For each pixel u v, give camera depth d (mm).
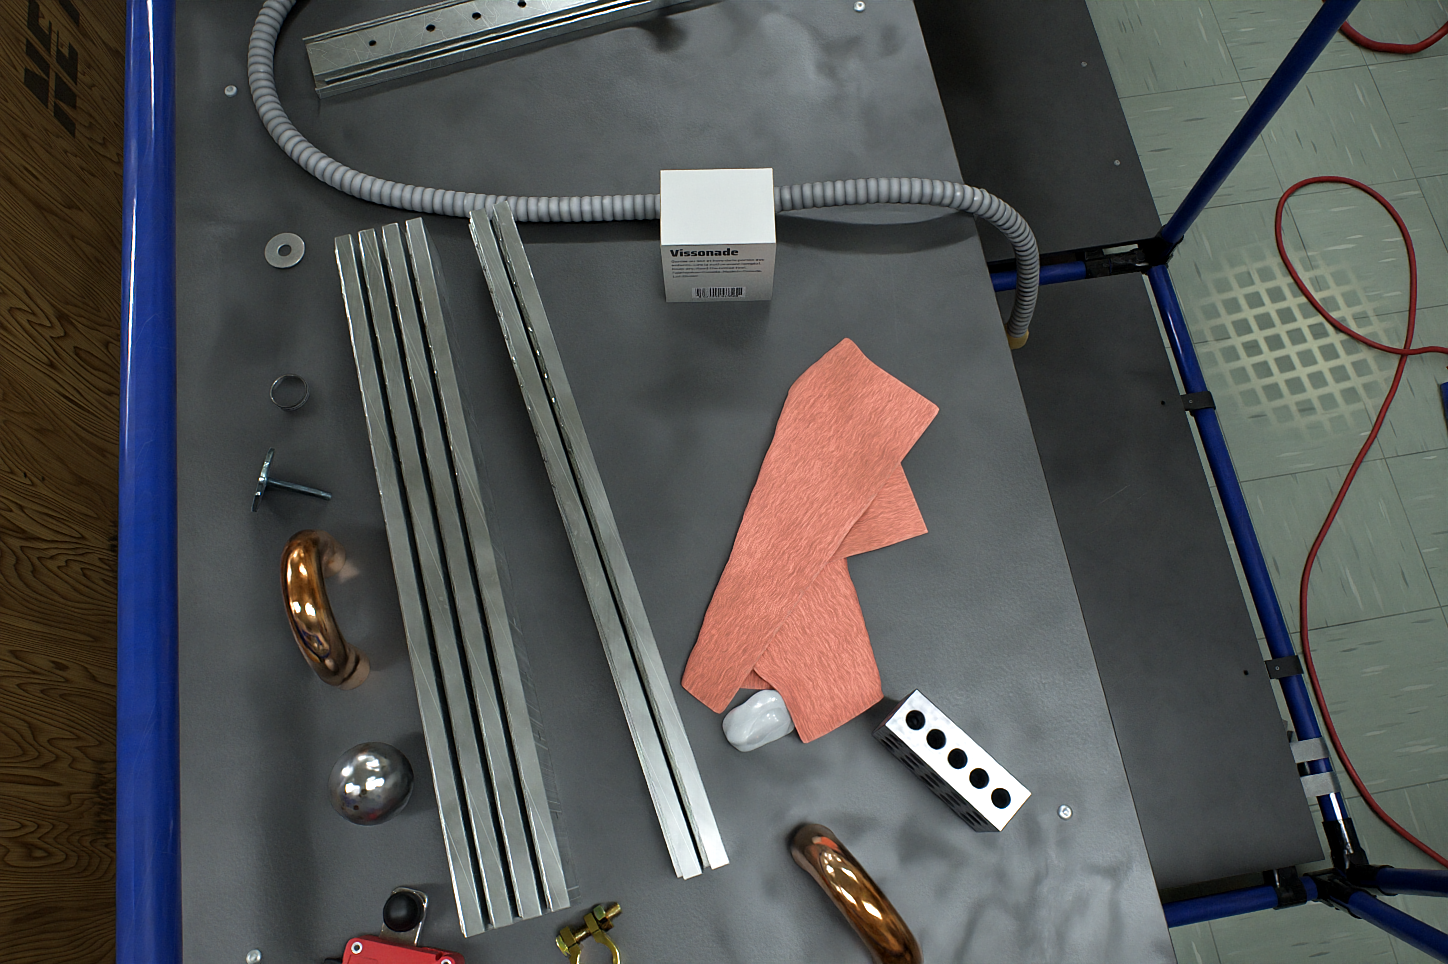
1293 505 1589
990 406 662
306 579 564
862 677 603
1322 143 1790
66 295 1305
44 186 1292
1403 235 1731
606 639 573
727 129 724
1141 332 1505
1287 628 1530
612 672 573
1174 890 1418
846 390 659
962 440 655
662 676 563
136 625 535
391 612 618
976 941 566
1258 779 1315
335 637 569
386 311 629
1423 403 1643
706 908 570
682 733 554
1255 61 1842
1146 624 1374
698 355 671
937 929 567
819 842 541
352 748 565
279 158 714
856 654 606
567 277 688
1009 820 537
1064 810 586
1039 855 580
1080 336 1502
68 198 1345
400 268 638
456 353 648
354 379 664
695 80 736
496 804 551
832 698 603
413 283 648
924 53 745
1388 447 1619
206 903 568
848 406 657
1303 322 1684
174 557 560
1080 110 1621
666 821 541
